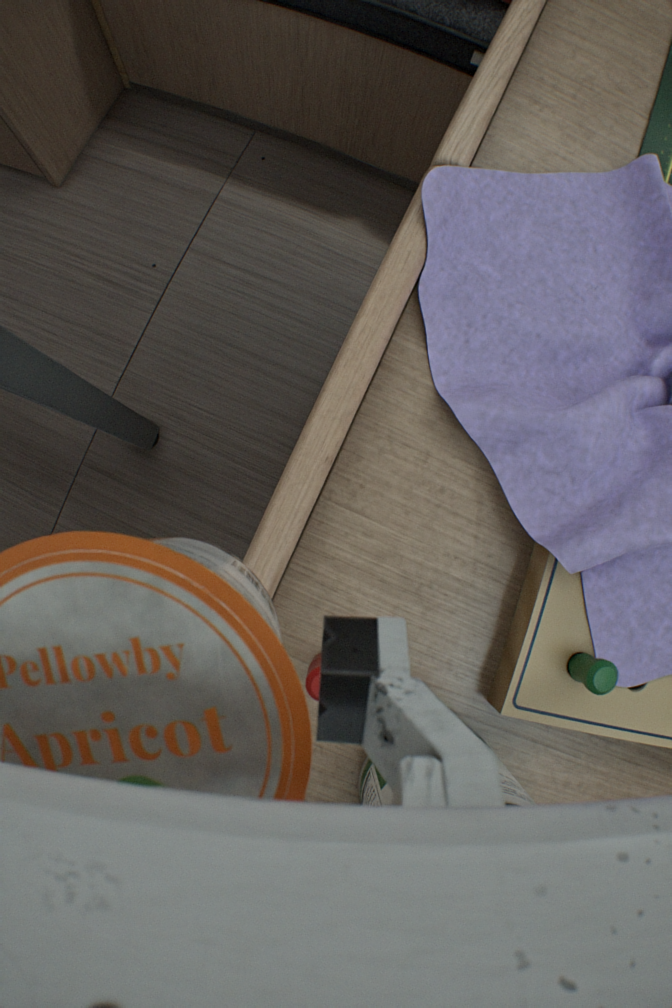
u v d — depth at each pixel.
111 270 1.035
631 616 0.299
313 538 0.319
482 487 0.324
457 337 0.324
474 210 0.319
